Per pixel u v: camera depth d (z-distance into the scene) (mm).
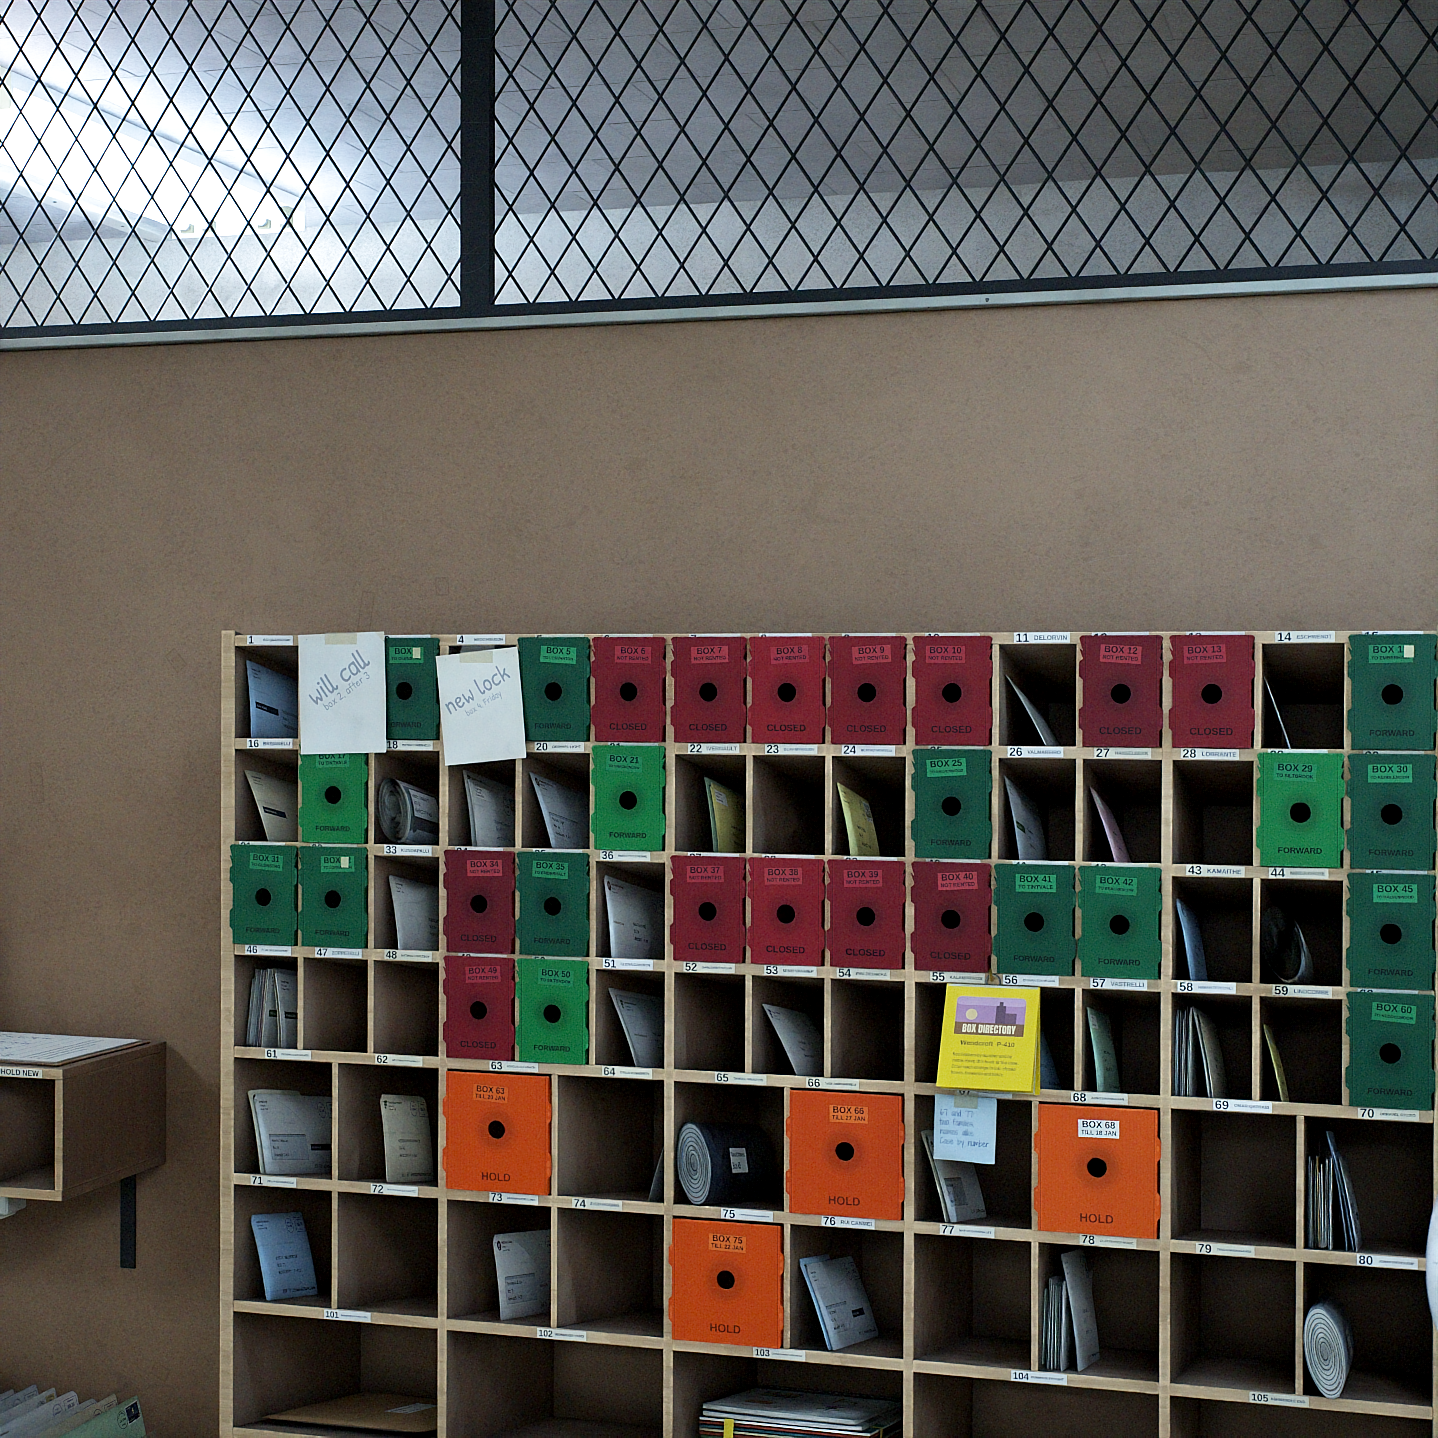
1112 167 5289
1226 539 3001
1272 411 2983
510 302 5839
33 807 3516
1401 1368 2920
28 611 3516
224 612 3420
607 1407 3227
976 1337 3049
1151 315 3026
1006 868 2680
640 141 5048
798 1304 2803
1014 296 3058
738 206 5664
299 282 6008
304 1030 2952
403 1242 3126
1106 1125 2649
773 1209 2811
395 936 2980
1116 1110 2646
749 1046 2777
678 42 4282
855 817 2813
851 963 2734
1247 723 2600
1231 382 2997
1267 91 4618
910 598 3122
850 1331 2872
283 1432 2961
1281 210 3007
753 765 2777
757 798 2794
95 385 3479
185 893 3443
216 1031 3430
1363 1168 2931
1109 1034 2833
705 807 2920
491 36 3319
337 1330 3265
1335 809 2573
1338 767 2572
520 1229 3127
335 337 3365
